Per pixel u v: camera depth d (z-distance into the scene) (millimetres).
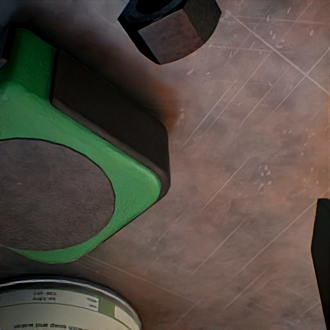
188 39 191
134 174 216
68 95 202
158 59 195
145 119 232
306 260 322
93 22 214
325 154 267
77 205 224
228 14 215
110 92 223
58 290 310
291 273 329
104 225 233
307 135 258
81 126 203
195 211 288
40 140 201
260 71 233
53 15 211
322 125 255
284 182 278
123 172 214
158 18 185
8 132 198
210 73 232
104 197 222
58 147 203
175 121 248
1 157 204
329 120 253
